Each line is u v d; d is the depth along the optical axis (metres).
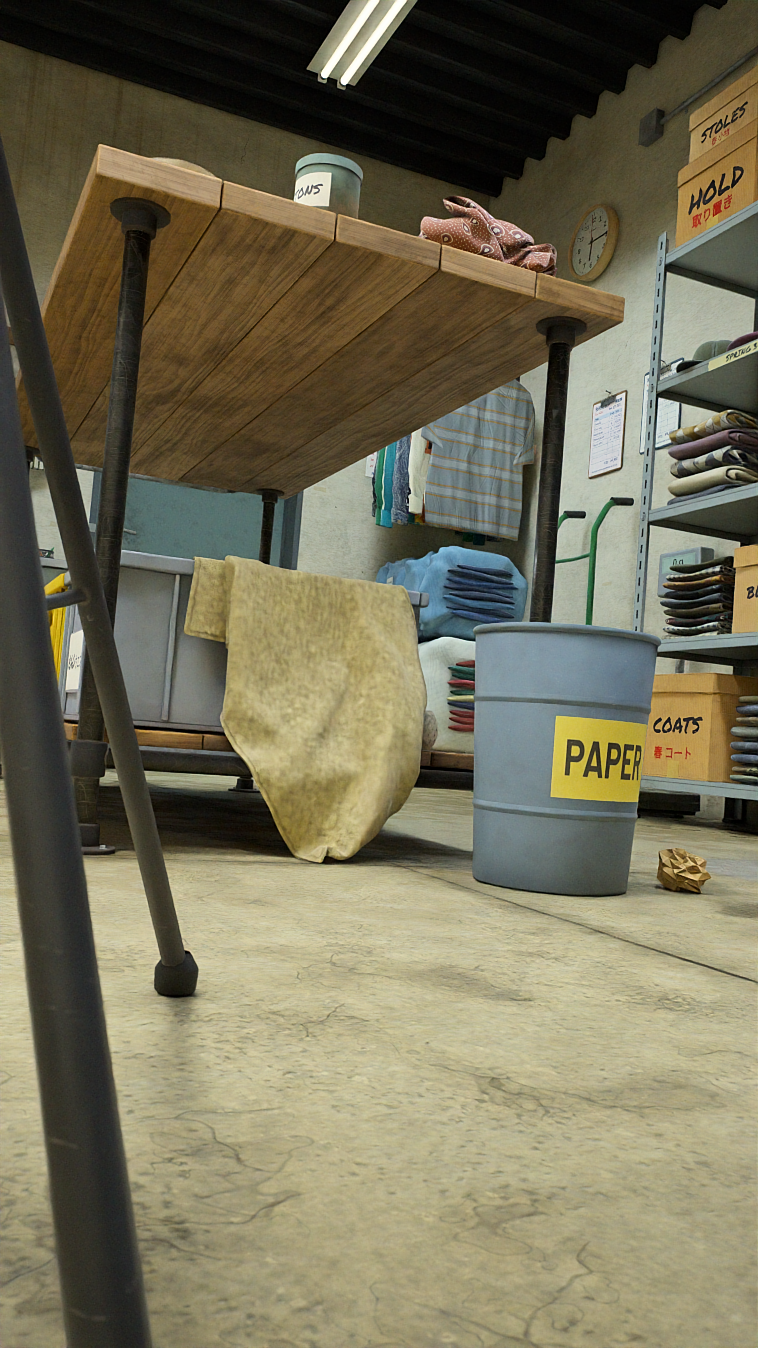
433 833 2.079
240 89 4.757
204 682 1.511
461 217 1.595
